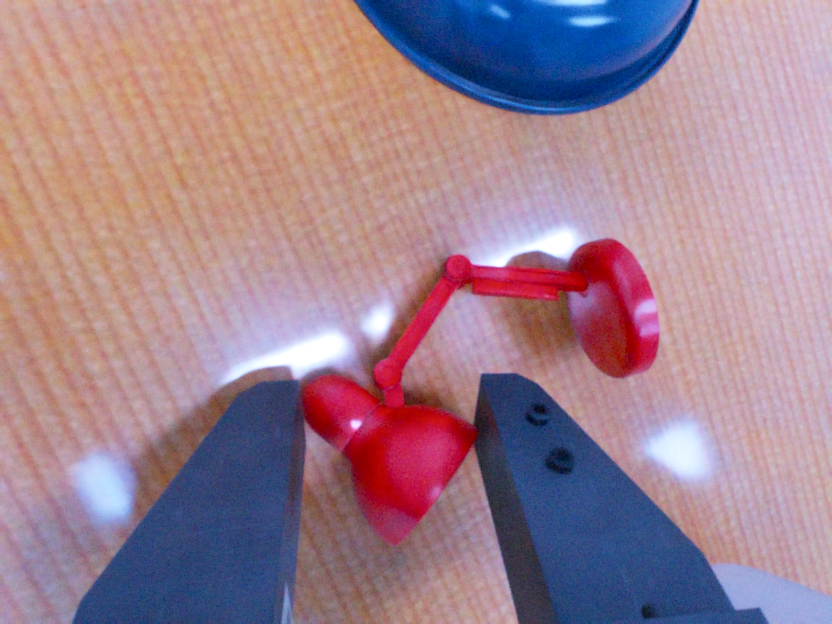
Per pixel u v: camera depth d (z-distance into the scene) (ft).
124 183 0.466
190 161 0.482
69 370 0.459
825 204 0.726
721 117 0.664
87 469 0.466
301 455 0.468
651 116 0.631
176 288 0.483
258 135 0.499
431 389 0.561
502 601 0.597
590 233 0.612
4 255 0.441
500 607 0.597
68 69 0.449
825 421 0.743
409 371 0.553
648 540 0.351
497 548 0.592
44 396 0.454
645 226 0.634
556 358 0.605
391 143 0.538
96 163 0.459
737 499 0.697
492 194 0.573
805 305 0.721
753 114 0.680
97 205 0.461
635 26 0.531
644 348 0.480
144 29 0.466
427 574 0.568
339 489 0.536
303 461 0.483
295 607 0.527
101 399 0.468
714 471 0.683
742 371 0.690
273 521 0.348
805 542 0.741
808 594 0.555
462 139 0.560
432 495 0.426
